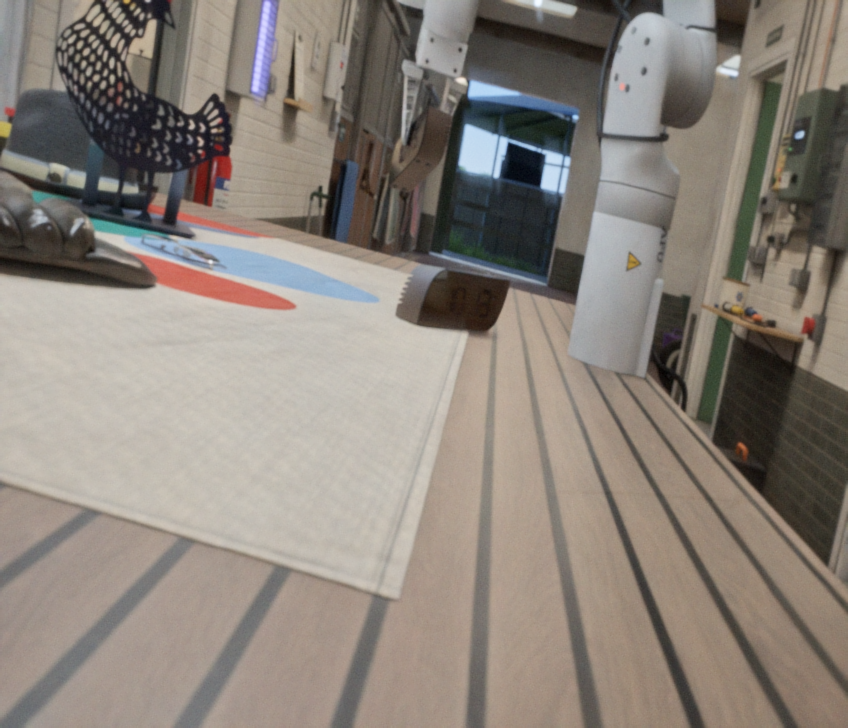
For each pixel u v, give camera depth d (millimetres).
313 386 611
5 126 1805
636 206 1045
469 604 344
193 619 282
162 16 1218
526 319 1379
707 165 9594
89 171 1239
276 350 693
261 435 477
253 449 452
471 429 613
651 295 1068
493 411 686
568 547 434
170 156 1253
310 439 493
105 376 509
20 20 1896
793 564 501
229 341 681
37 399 441
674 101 1042
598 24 14637
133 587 291
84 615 268
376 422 563
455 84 1348
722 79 9490
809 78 5377
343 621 305
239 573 320
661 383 7979
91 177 1245
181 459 412
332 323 880
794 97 5551
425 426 584
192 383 541
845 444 4041
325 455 472
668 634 364
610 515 502
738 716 312
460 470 512
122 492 359
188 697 242
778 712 323
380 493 437
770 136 6693
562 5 14724
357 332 866
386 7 8403
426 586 350
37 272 749
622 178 1050
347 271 1377
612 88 1078
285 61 5121
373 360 753
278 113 5168
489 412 679
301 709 250
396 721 256
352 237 8834
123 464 388
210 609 290
